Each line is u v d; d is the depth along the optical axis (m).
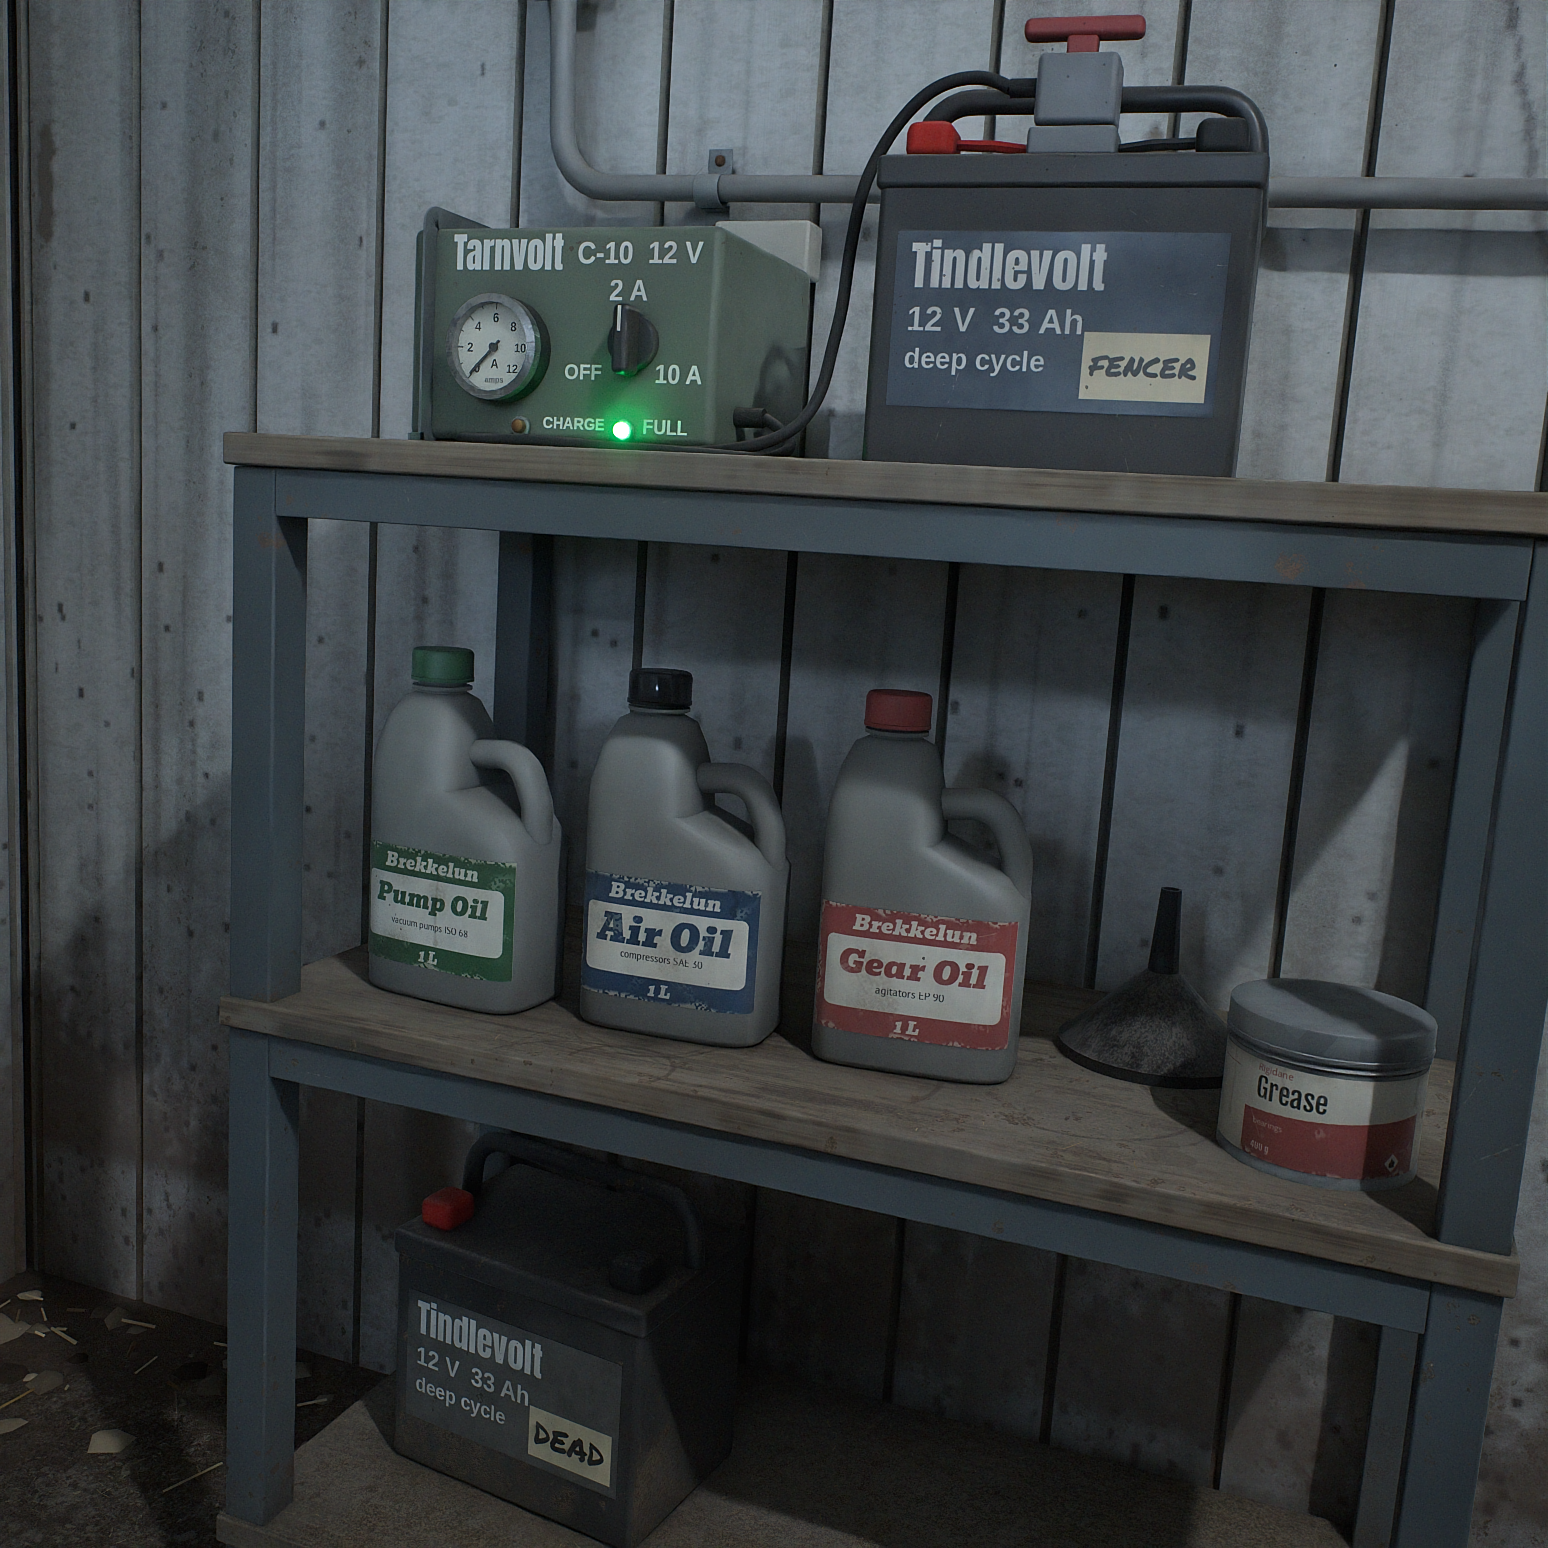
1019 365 0.790
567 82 1.072
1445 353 0.928
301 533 0.873
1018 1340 1.106
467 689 0.920
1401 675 0.959
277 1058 0.897
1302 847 0.993
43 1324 1.356
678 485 0.757
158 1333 1.359
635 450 0.764
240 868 0.889
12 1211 1.430
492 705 1.199
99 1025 1.388
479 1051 0.841
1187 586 0.998
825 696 1.098
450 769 0.899
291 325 1.222
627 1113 0.816
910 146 0.802
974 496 0.704
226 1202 1.359
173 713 1.313
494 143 1.138
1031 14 0.989
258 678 0.868
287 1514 0.960
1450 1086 0.885
